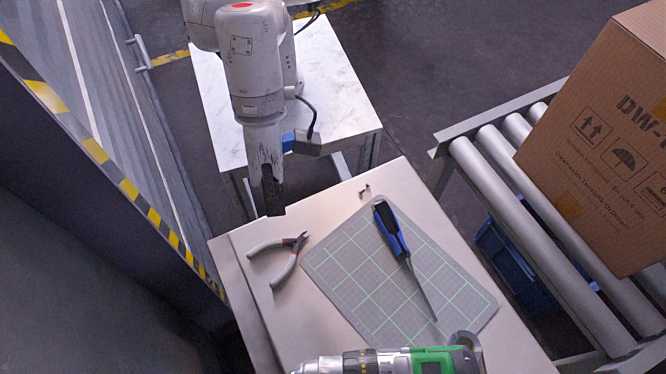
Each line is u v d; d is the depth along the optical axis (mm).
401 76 1826
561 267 744
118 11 1903
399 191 817
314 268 731
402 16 2032
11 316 347
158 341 688
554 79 1832
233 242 756
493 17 2039
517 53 1912
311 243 758
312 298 707
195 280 826
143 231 603
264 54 502
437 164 1018
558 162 749
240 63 500
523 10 2070
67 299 451
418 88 1791
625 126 602
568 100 674
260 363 745
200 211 1370
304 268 731
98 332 489
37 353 360
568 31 1995
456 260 746
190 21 536
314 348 666
